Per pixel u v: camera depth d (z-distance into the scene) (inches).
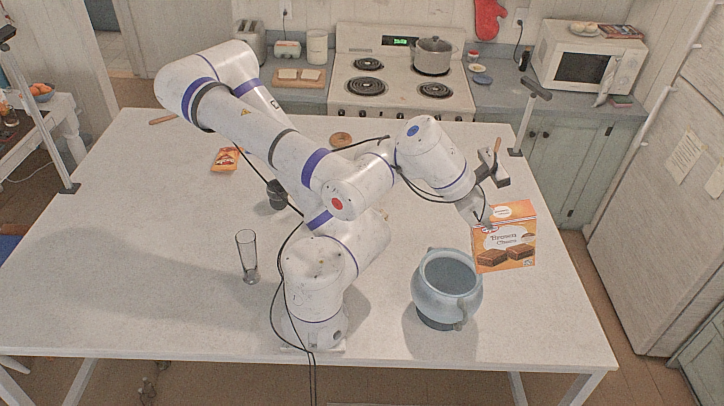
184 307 55.63
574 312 57.51
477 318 56.23
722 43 73.93
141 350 51.18
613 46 93.40
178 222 66.41
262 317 55.04
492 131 88.40
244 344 52.26
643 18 98.74
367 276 60.42
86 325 53.23
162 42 163.16
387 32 107.08
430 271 57.47
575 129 98.95
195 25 158.70
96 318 53.98
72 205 68.13
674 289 81.52
